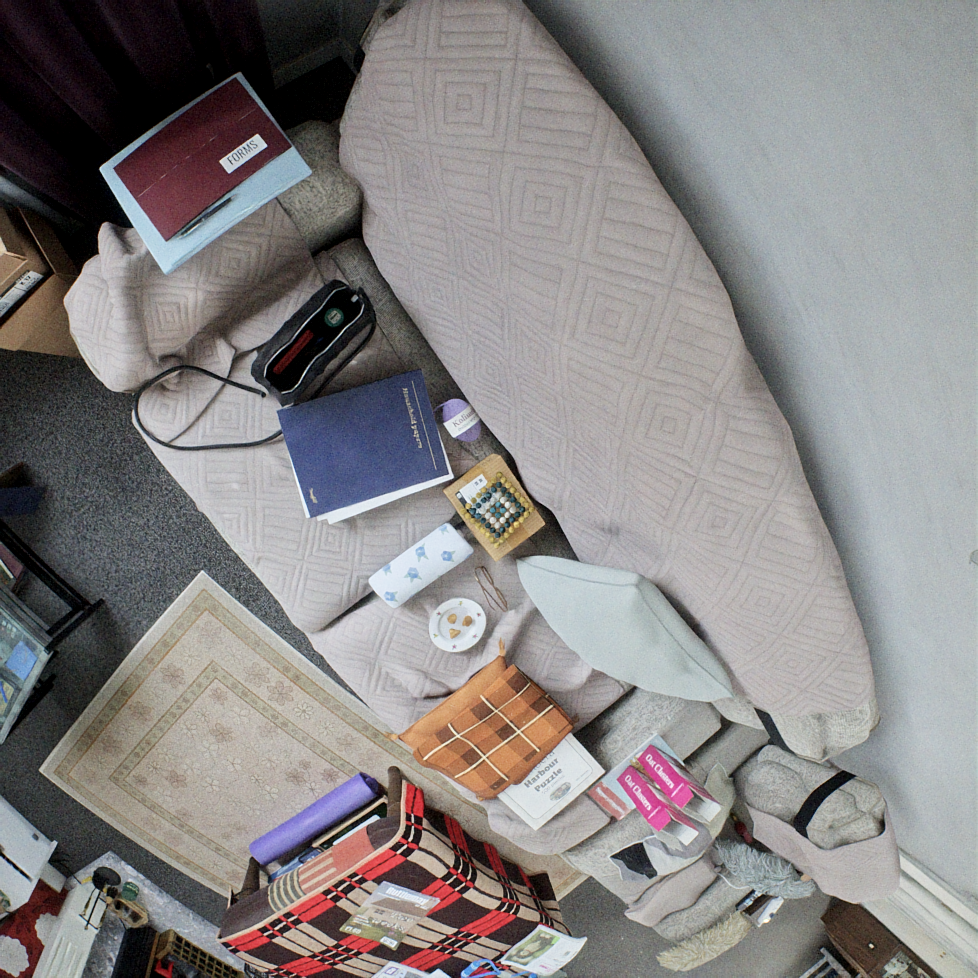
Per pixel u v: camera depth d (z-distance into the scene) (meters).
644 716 1.442
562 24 0.696
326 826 1.700
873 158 0.466
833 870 1.238
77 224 1.260
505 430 1.175
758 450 0.758
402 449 1.179
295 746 1.723
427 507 1.263
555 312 0.772
